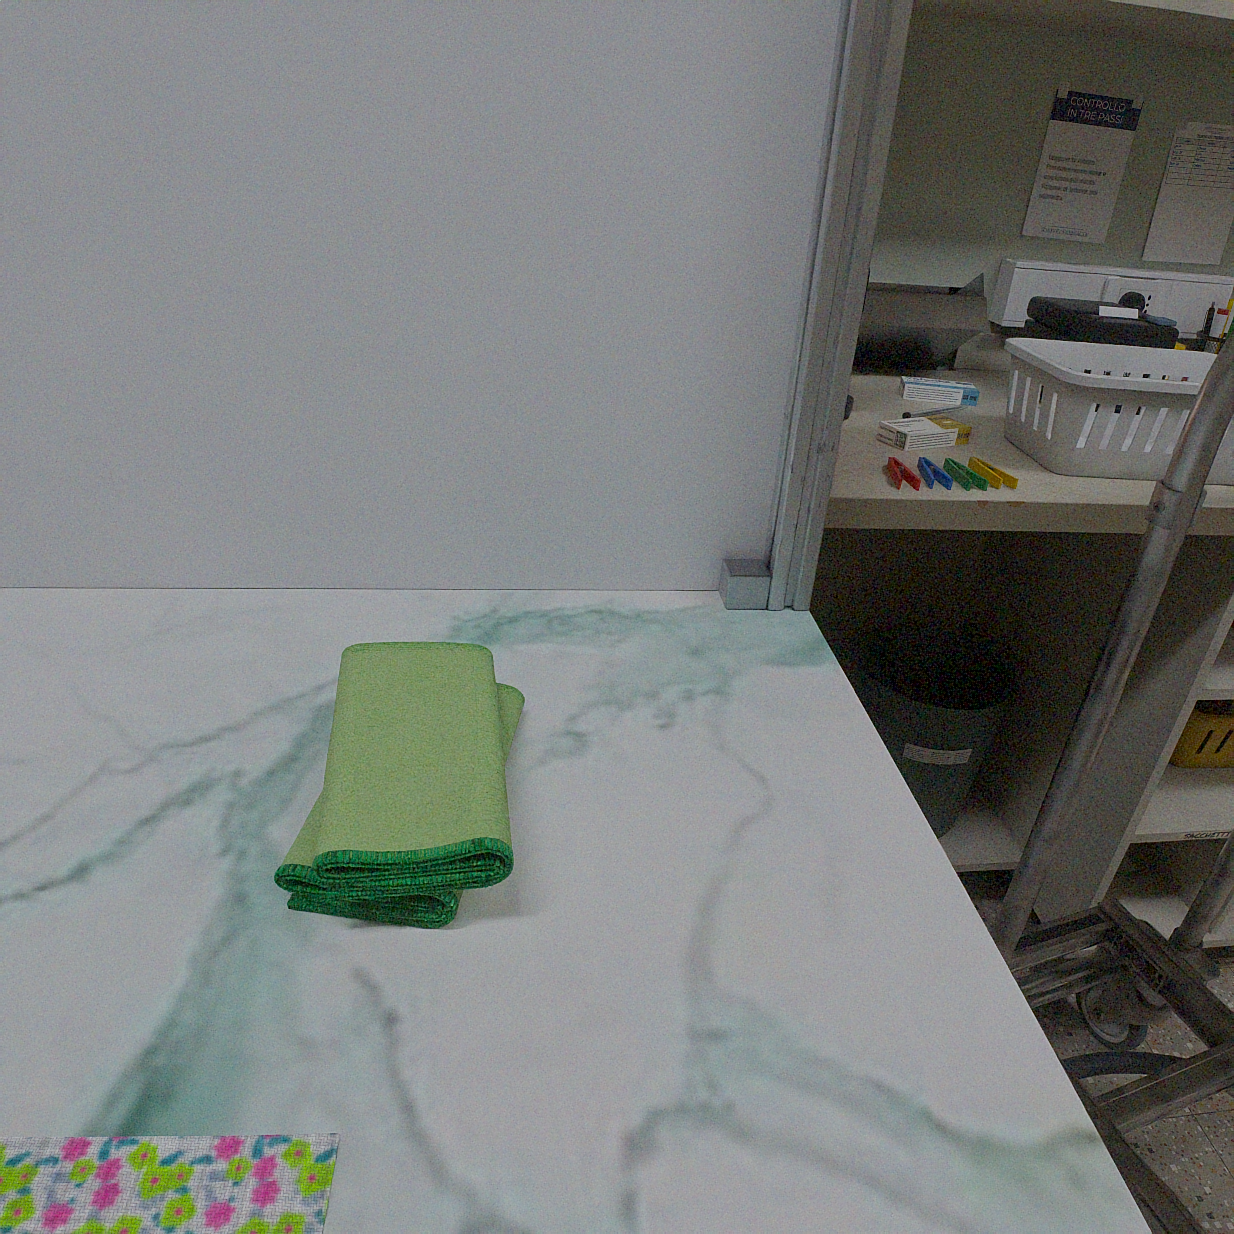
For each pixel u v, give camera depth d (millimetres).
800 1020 422
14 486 714
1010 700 1518
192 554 760
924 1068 401
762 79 613
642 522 782
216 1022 403
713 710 652
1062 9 1035
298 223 635
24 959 425
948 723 1332
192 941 443
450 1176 348
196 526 747
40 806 522
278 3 564
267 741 591
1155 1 958
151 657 675
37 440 697
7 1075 371
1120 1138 918
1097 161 1291
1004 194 1308
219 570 770
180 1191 333
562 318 687
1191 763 1366
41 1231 315
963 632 1689
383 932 456
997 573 1562
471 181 631
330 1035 401
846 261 653
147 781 548
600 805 553
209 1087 374
